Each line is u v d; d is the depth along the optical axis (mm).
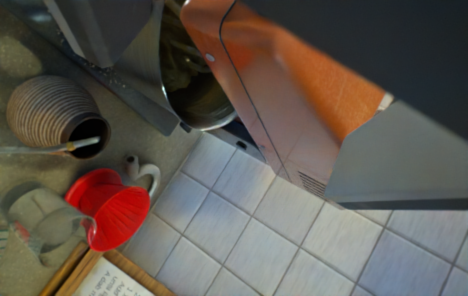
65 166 485
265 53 171
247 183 680
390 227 573
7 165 414
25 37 368
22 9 314
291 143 291
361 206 76
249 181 681
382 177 64
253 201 662
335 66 195
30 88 354
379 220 582
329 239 594
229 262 629
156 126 547
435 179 51
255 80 210
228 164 710
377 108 239
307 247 599
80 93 374
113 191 480
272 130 289
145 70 275
